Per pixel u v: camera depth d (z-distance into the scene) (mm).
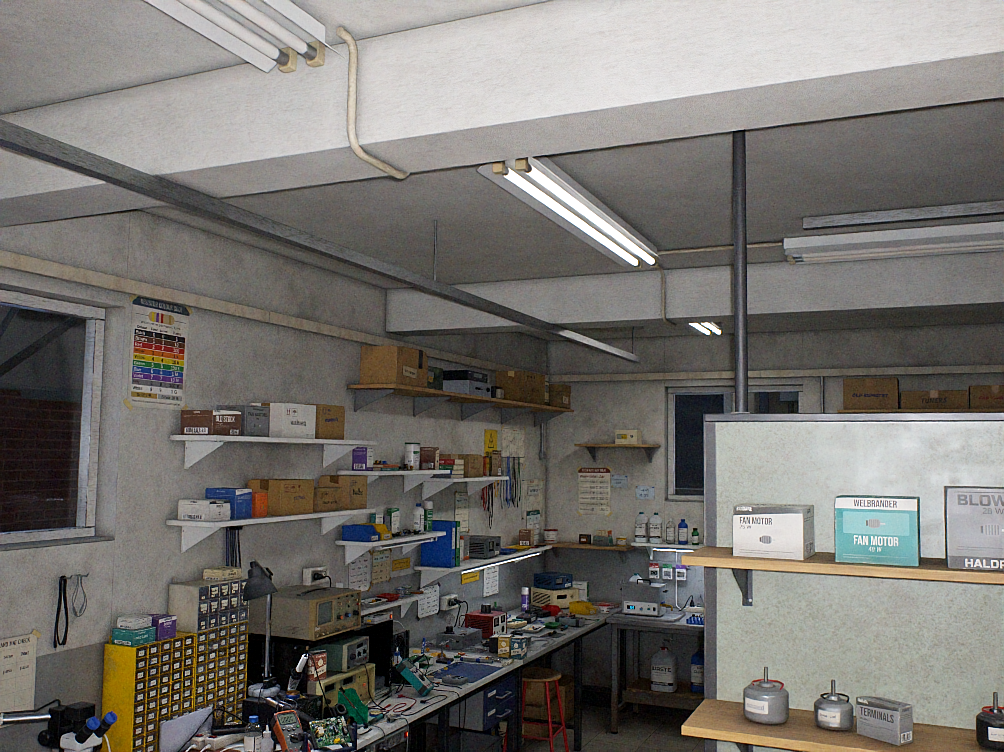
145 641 3286
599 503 7061
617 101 1755
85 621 3217
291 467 4306
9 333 12201
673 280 4445
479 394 5589
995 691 1943
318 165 2144
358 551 4668
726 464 2215
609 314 4565
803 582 2121
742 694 2157
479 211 3447
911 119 2443
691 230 3689
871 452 2083
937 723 1983
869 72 1580
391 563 5104
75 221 3215
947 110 2375
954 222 3497
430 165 2133
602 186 3103
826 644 2090
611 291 4571
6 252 2931
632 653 6861
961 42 1512
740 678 2161
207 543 3784
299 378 4376
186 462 3679
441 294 3606
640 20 1749
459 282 4886
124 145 2288
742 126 1851
